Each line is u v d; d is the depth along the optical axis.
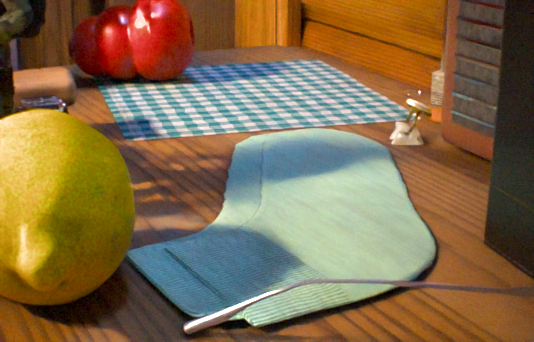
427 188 0.463
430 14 0.666
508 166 0.366
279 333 0.315
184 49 0.666
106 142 0.335
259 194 0.446
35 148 0.305
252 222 0.401
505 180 0.370
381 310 0.332
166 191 0.456
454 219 0.421
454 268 0.367
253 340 0.310
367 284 0.343
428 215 0.426
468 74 0.491
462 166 0.499
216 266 0.355
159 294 0.344
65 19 1.790
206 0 1.865
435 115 0.586
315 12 0.828
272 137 0.538
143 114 0.597
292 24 0.842
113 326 0.318
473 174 0.486
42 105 0.475
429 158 0.513
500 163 0.372
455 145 0.517
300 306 0.325
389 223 0.405
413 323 0.321
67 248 0.297
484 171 0.491
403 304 0.336
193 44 0.693
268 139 0.532
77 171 0.305
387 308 0.333
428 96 0.661
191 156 0.513
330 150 0.511
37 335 0.310
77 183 0.302
